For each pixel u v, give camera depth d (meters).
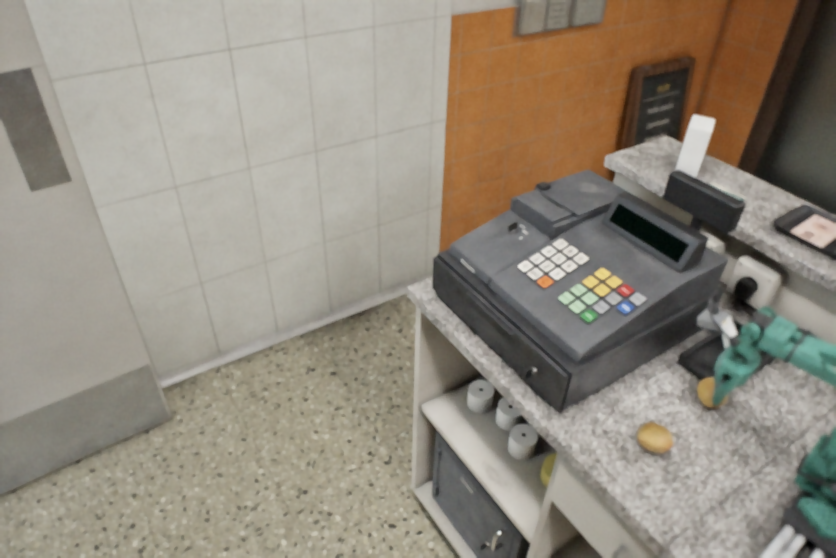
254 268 2.223
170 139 1.789
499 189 2.738
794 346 0.768
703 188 1.048
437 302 1.263
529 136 2.655
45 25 1.453
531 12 2.238
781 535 0.817
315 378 2.307
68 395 1.823
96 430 1.955
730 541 0.842
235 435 2.085
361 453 2.036
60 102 1.567
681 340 1.161
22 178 1.427
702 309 1.133
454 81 2.260
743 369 0.835
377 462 2.008
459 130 2.409
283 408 2.186
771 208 1.261
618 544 0.949
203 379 2.291
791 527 0.827
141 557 1.723
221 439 2.070
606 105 2.832
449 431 1.485
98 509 1.842
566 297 1.052
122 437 2.037
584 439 0.986
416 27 2.043
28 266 1.546
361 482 1.945
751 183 1.349
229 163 1.939
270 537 1.786
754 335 0.794
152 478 1.938
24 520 1.802
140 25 1.574
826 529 0.801
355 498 1.898
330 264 2.421
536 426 1.031
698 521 0.868
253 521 1.827
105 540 1.761
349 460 2.012
